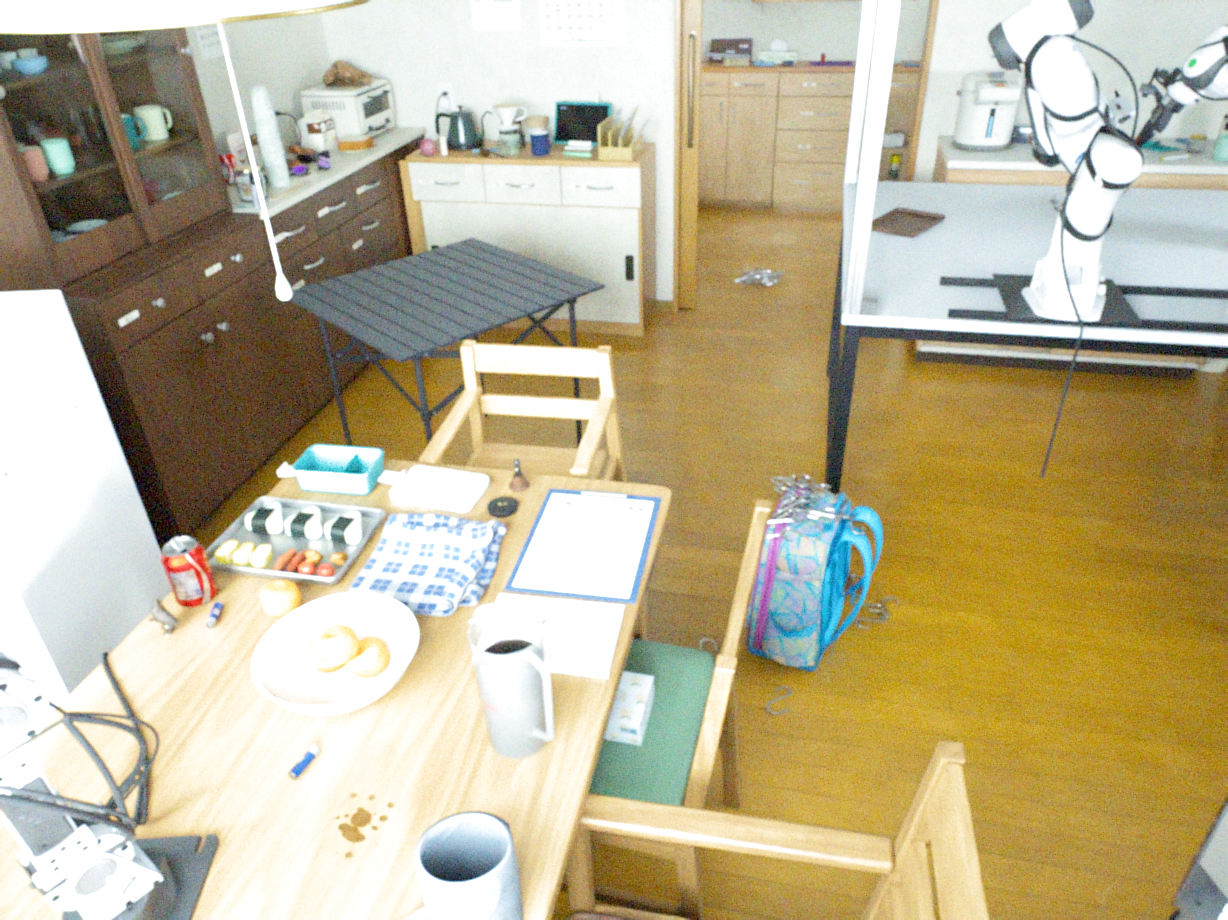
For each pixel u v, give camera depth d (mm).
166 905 994
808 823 1877
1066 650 2284
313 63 3887
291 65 3731
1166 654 2262
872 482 2974
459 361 3886
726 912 1716
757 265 4812
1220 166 3063
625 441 3255
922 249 2593
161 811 1132
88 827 902
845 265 2498
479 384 2179
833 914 1706
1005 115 3271
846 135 5368
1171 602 2427
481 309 2591
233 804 1137
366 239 3652
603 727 1232
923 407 3405
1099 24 3297
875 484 2964
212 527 2869
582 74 3803
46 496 1623
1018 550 2641
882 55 1885
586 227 3802
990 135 3307
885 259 2529
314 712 1194
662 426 3341
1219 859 1492
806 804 1917
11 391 1538
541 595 1468
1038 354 3575
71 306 2329
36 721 804
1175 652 2267
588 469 1841
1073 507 2818
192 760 1200
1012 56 1934
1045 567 2570
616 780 1463
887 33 1861
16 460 1544
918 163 3691
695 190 4003
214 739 1229
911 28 5242
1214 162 3110
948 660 2267
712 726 1239
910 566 2592
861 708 2141
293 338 3200
